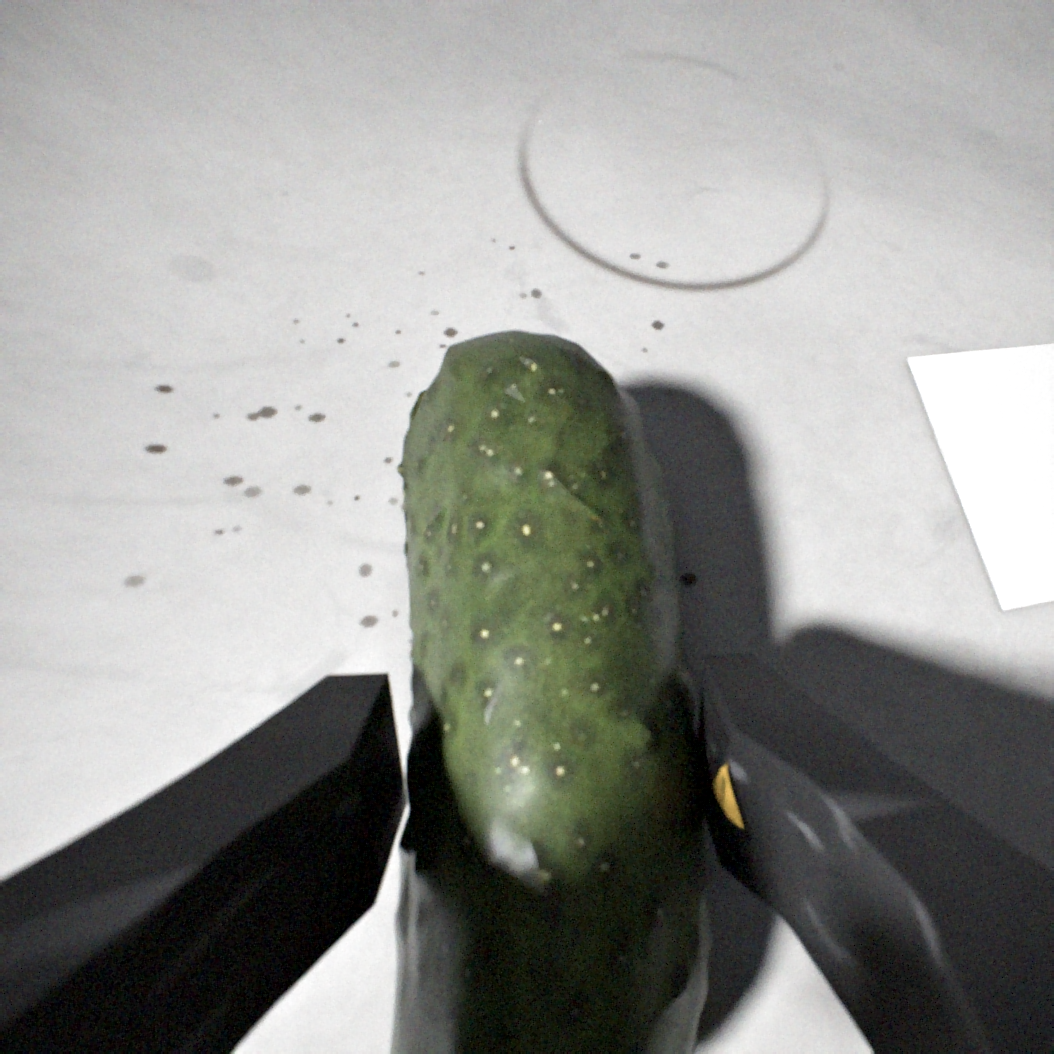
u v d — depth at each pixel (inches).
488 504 3.65
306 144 6.65
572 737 3.25
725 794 3.54
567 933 2.99
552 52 7.64
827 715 3.53
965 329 7.09
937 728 5.48
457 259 6.46
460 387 3.97
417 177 6.75
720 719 3.65
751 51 8.16
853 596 5.79
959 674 5.68
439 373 4.22
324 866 2.95
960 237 7.58
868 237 7.37
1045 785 5.44
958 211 7.73
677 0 8.22
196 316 5.83
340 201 6.50
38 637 4.83
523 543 3.55
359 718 3.24
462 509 3.67
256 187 6.38
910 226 7.53
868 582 5.86
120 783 4.57
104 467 5.28
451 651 3.52
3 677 4.74
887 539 6.04
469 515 3.65
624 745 3.38
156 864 2.43
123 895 2.34
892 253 7.33
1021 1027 2.03
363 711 3.30
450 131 7.02
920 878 2.51
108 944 2.21
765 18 8.37
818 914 3.10
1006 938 2.29
